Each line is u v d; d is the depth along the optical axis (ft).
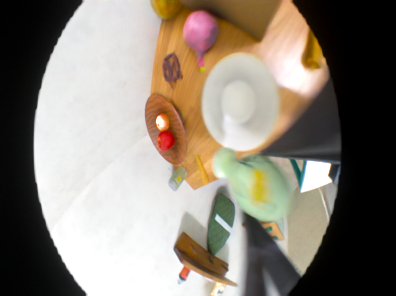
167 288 0.563
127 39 0.405
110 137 0.888
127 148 1.378
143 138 1.686
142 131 1.528
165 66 0.699
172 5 0.268
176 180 1.240
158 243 0.936
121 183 1.102
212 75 0.405
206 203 1.625
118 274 0.394
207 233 1.306
